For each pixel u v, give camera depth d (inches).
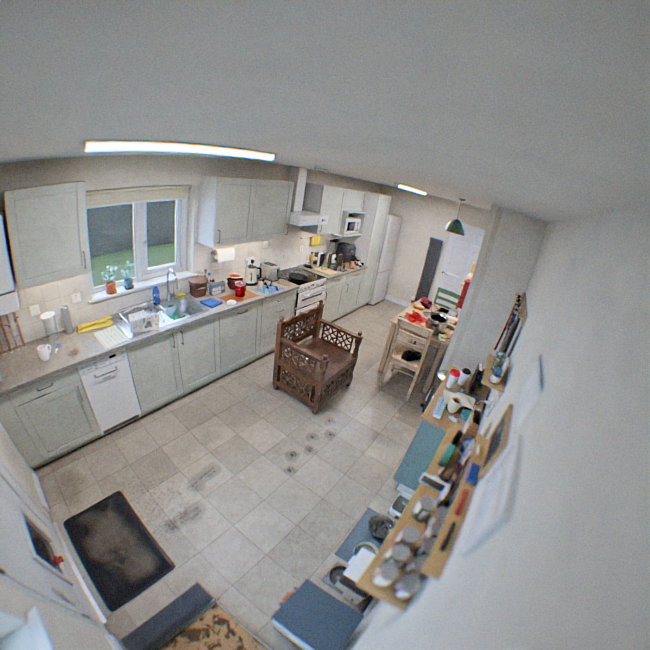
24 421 57.49
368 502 85.03
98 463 75.68
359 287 207.37
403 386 145.27
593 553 8.03
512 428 38.30
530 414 32.33
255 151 63.38
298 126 28.38
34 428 60.82
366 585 32.81
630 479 8.45
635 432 9.73
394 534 41.15
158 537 61.41
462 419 77.19
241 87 15.22
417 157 36.31
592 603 6.05
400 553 34.54
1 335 60.67
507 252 98.39
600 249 24.60
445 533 33.27
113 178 77.22
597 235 26.59
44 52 6.27
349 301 203.13
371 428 116.50
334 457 100.81
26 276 56.61
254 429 106.91
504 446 36.52
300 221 137.34
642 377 10.91
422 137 23.13
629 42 3.08
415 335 137.72
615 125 7.00
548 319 43.60
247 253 142.72
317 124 26.12
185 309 118.18
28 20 4.10
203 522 69.61
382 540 72.71
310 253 184.76
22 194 48.08
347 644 41.71
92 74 9.88
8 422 52.99
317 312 135.65
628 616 4.25
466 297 113.27
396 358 133.84
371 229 191.94
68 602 29.77
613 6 2.49
